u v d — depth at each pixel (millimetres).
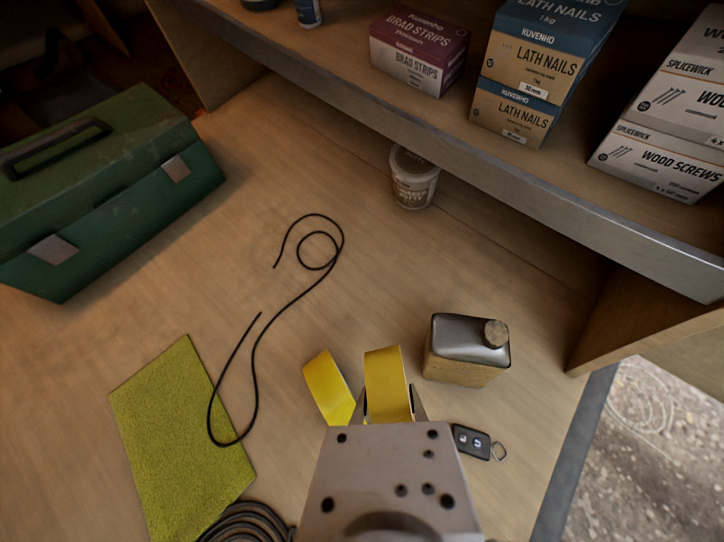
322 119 936
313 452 525
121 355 630
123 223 697
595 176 396
